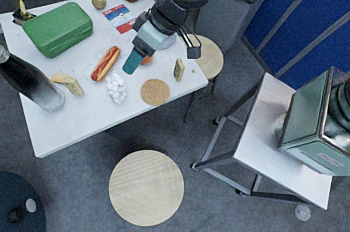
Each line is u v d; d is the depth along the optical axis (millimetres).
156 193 731
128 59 377
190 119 1368
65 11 565
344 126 409
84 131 514
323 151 433
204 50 1016
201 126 1361
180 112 1376
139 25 343
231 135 1368
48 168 1112
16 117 1191
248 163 591
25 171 1084
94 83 569
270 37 1401
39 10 643
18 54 568
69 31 546
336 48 1008
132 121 1285
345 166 436
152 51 344
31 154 1124
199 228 1117
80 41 612
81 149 1187
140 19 333
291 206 1239
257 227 1160
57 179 1098
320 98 460
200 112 1398
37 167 1103
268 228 1166
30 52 577
